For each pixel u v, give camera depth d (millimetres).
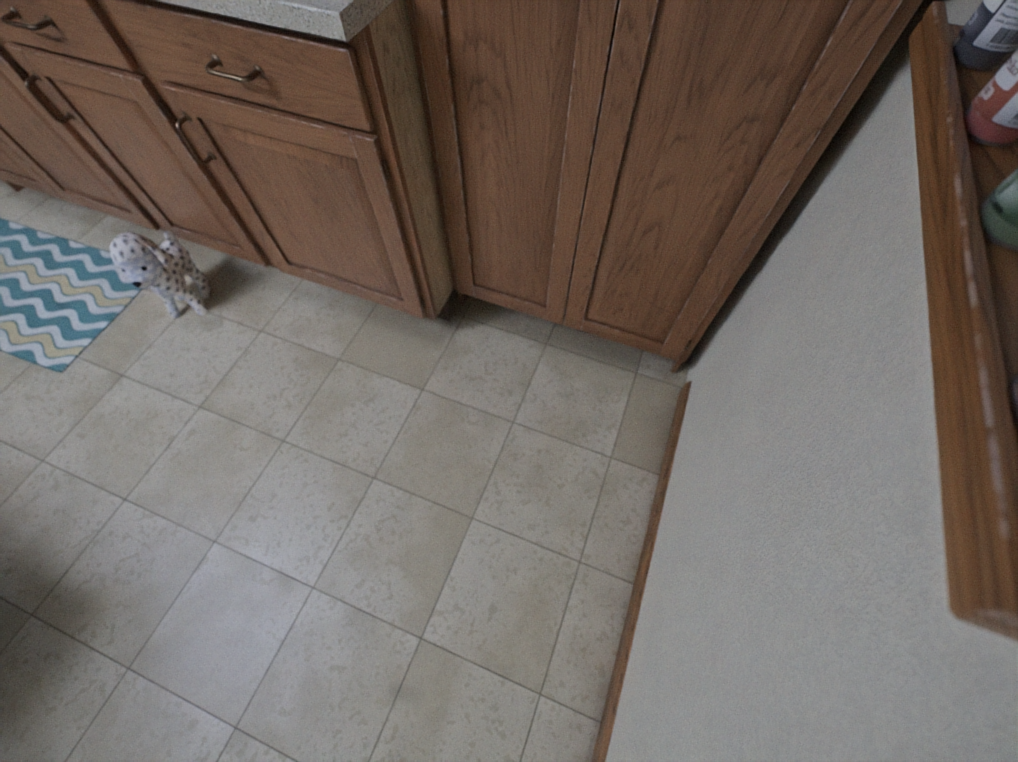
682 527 927
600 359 1445
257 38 776
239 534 1181
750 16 617
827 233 705
